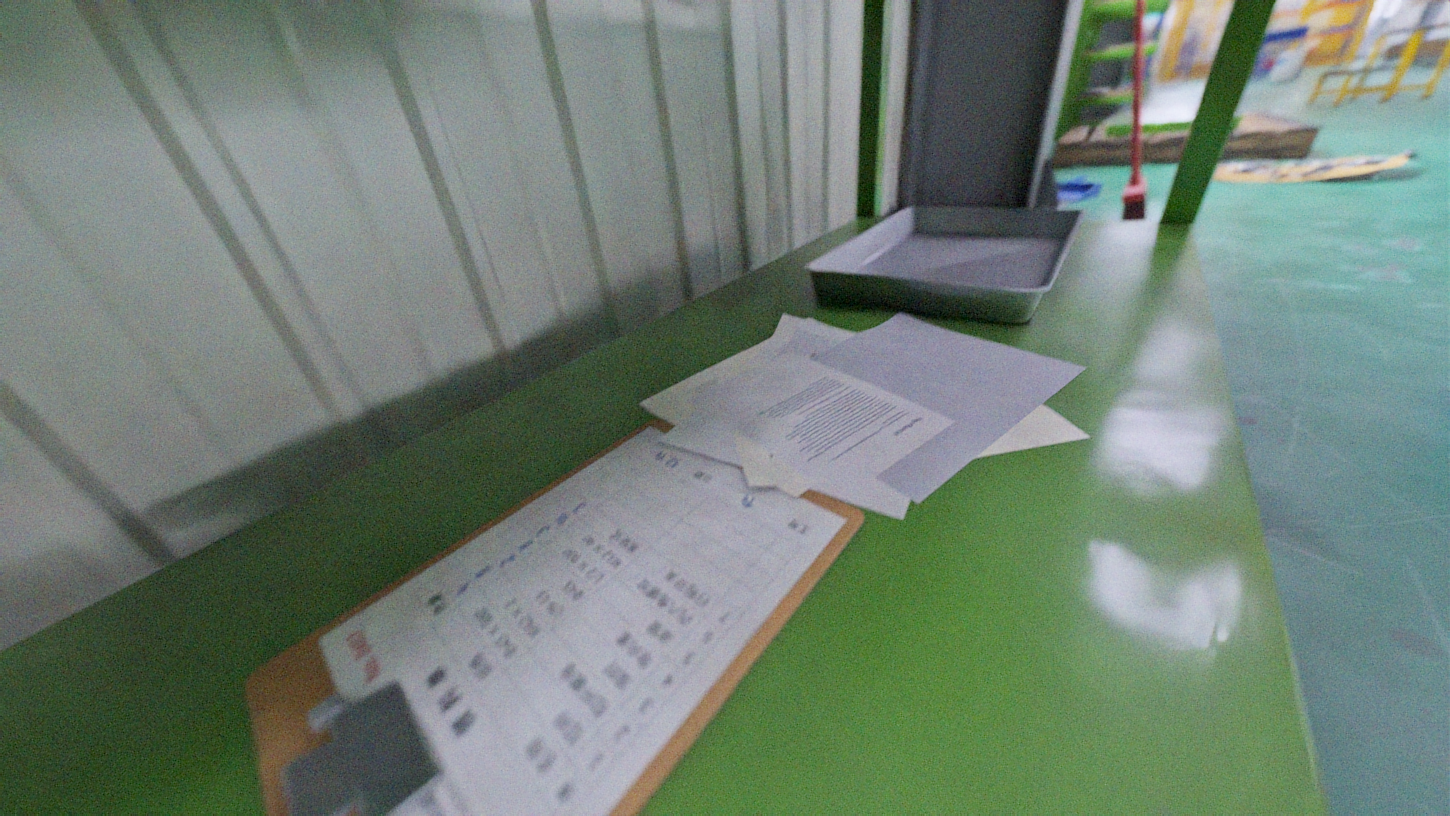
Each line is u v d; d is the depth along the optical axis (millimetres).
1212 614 246
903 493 344
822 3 1234
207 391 506
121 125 425
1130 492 324
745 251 1199
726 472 382
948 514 324
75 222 417
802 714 226
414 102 581
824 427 422
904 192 2021
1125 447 363
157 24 428
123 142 428
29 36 381
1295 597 446
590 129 791
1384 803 319
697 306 747
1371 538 490
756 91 1106
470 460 442
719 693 236
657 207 947
